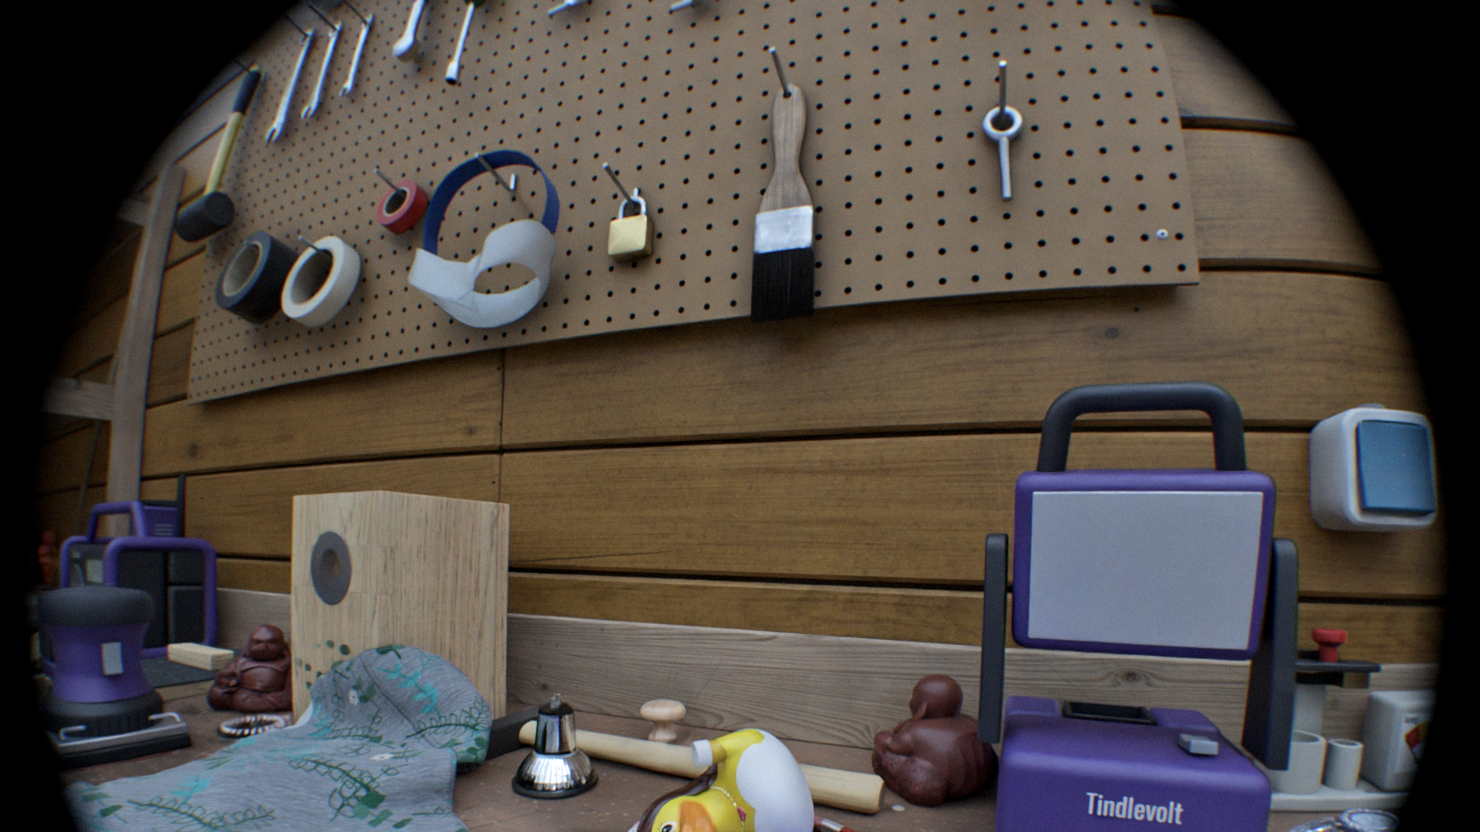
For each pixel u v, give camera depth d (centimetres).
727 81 54.2
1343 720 38.1
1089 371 46.3
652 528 59.4
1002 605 33.5
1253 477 27.2
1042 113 44.9
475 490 66.9
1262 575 27.6
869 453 52.3
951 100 47.4
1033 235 45.5
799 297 49.8
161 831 23.4
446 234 65.8
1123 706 40.3
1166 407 29.4
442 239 66.0
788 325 54.7
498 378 66.0
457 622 51.2
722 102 54.4
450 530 50.4
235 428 83.4
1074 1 43.5
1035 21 44.7
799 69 51.8
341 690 45.6
